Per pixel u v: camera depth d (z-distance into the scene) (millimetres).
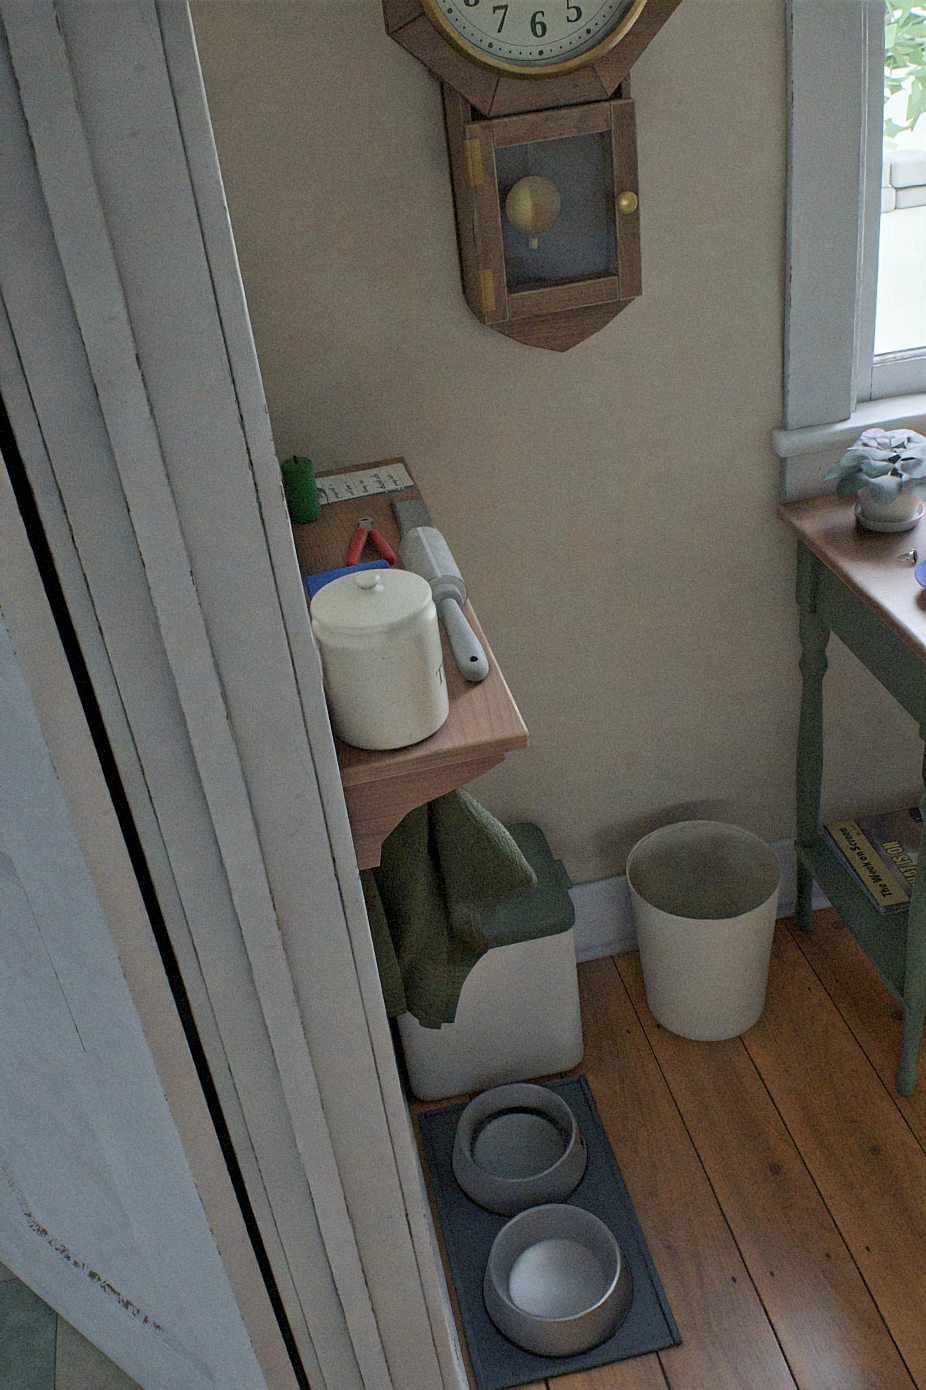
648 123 1598
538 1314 1718
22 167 726
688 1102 1991
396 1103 1172
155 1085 1073
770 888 2057
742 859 2105
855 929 1990
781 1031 2085
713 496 1879
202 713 913
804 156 1634
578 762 2080
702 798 2164
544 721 2027
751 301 1739
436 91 1536
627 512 1866
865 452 1746
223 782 945
